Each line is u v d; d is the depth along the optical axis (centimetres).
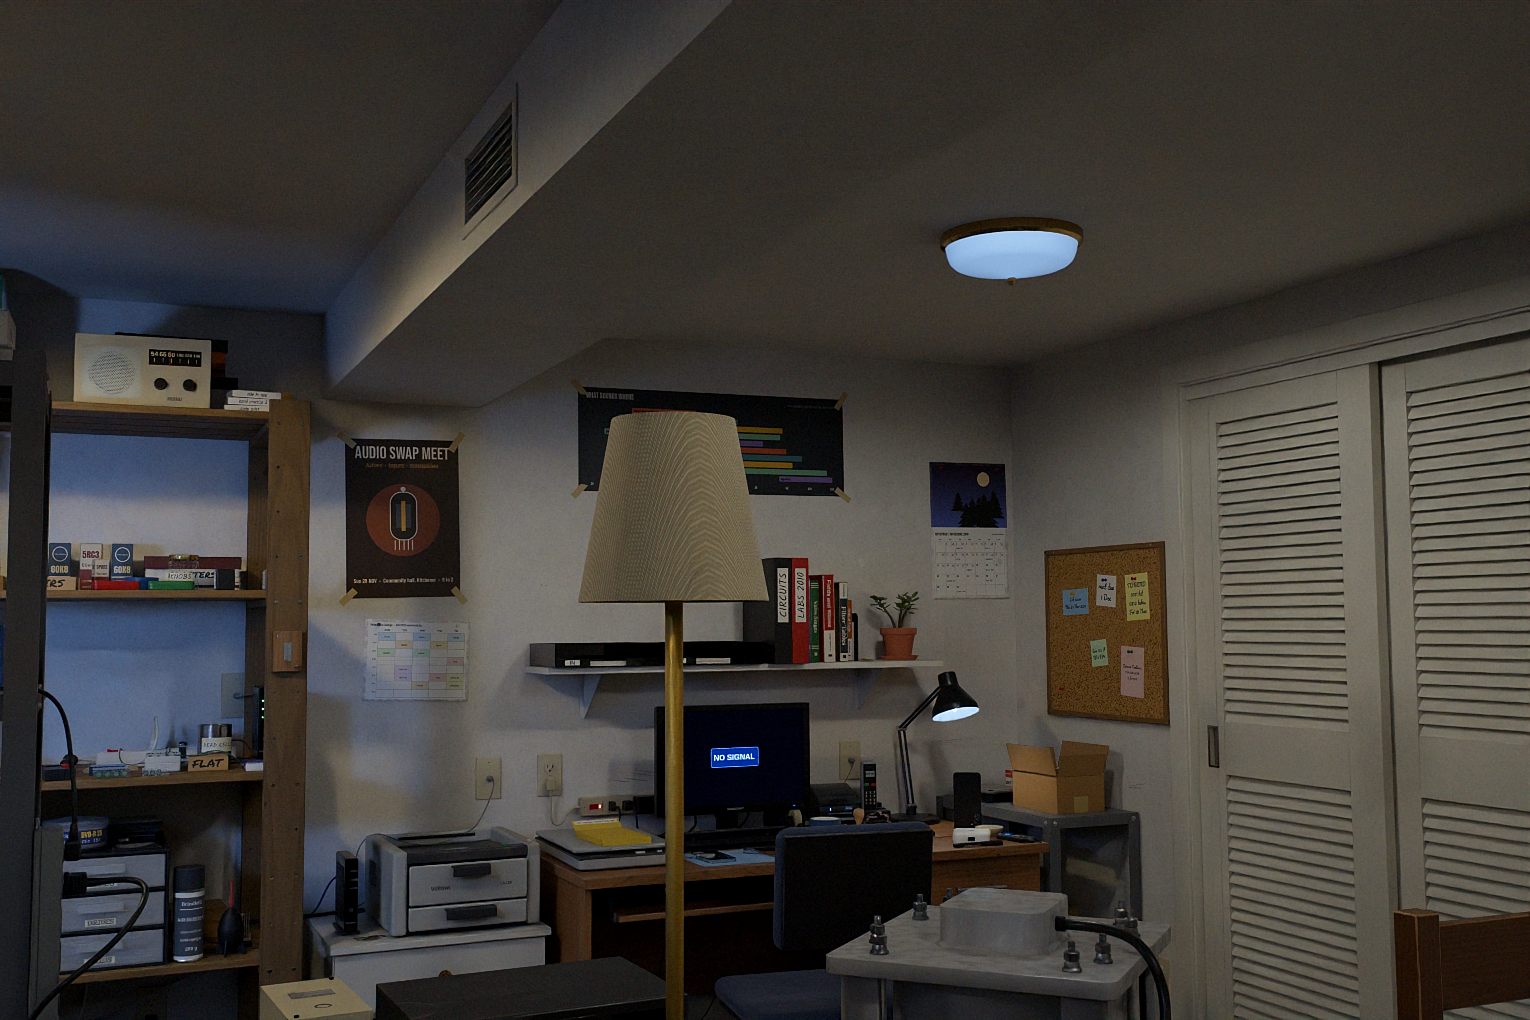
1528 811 317.4
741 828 398.6
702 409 441.4
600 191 208.4
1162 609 412.8
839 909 341.8
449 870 359.3
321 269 346.5
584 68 188.8
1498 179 282.8
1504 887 323.6
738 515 176.5
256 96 233.5
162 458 380.5
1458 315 326.8
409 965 353.4
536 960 365.6
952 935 226.3
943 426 474.9
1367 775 351.7
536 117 209.0
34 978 168.8
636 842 373.1
